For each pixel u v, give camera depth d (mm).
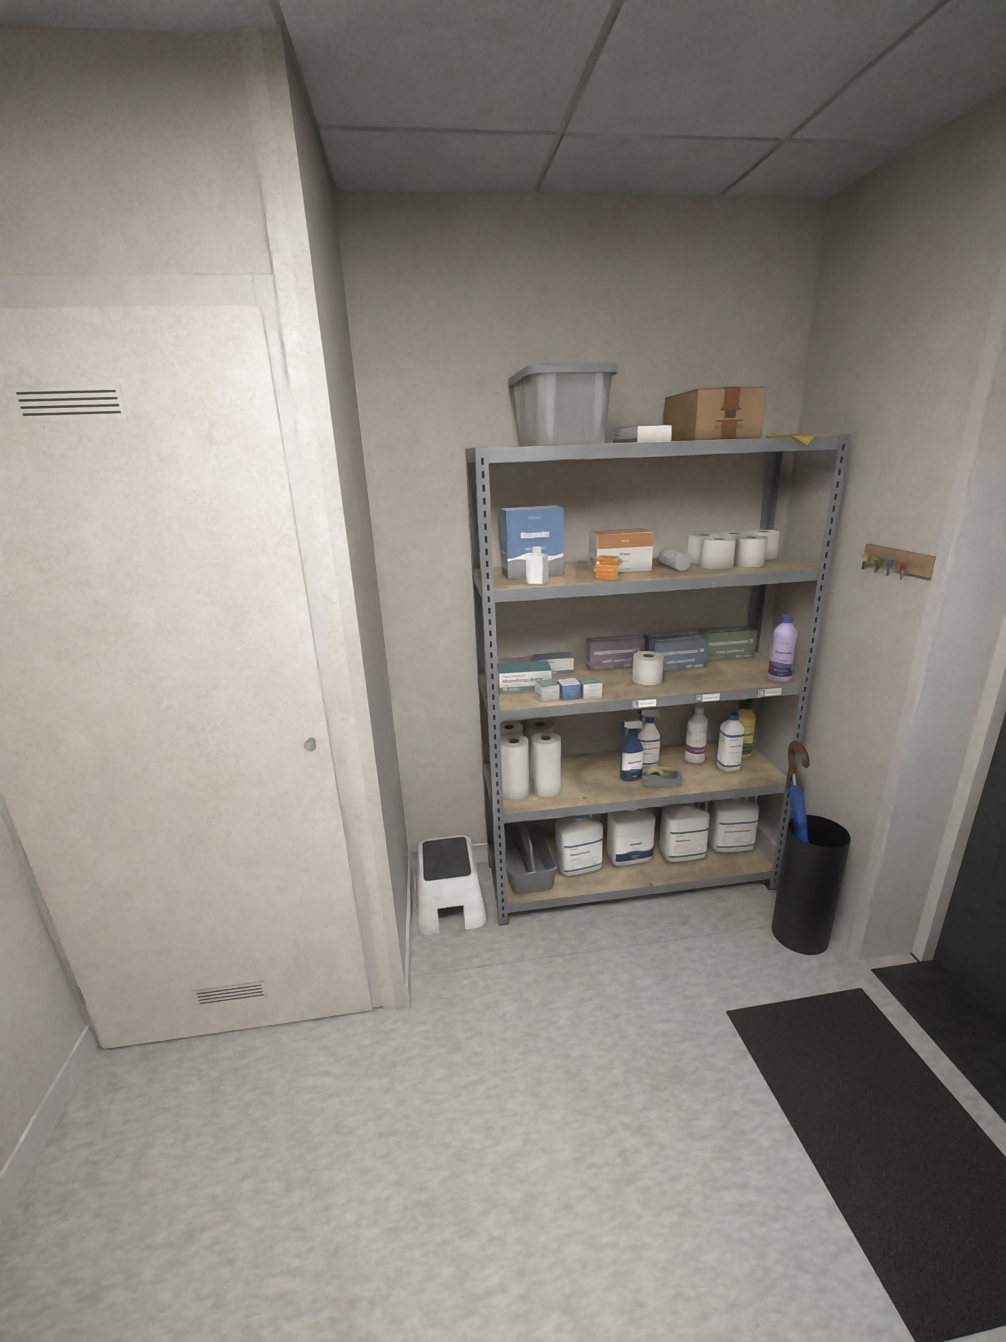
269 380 1311
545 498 2198
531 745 2344
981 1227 1396
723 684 2170
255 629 1498
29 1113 1614
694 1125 1636
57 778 1563
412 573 2227
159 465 1339
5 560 1364
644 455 1792
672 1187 1500
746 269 2021
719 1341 1239
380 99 1344
